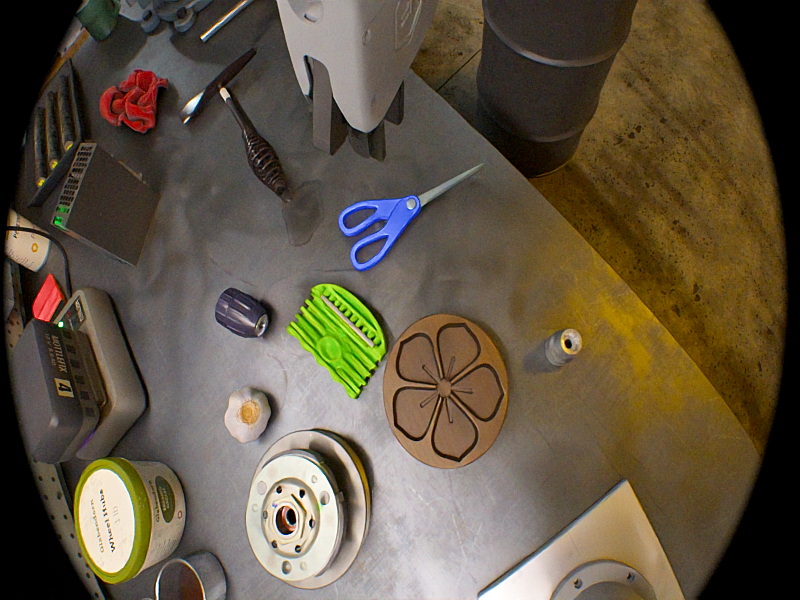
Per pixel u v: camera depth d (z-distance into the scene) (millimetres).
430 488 363
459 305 406
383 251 426
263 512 315
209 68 572
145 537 317
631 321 372
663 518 319
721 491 312
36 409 307
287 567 302
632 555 308
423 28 203
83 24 619
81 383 360
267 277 452
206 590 329
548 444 356
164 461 412
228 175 504
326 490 315
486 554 339
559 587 308
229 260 467
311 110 510
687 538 308
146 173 534
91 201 404
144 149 549
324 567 302
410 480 368
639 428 345
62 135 569
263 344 430
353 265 429
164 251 489
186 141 536
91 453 391
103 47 664
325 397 403
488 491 354
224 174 505
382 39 157
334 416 396
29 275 534
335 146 206
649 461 335
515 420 367
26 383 317
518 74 1029
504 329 392
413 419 366
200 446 410
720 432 327
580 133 1260
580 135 1284
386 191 457
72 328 427
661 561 301
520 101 1106
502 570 333
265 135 511
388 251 431
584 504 336
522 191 429
